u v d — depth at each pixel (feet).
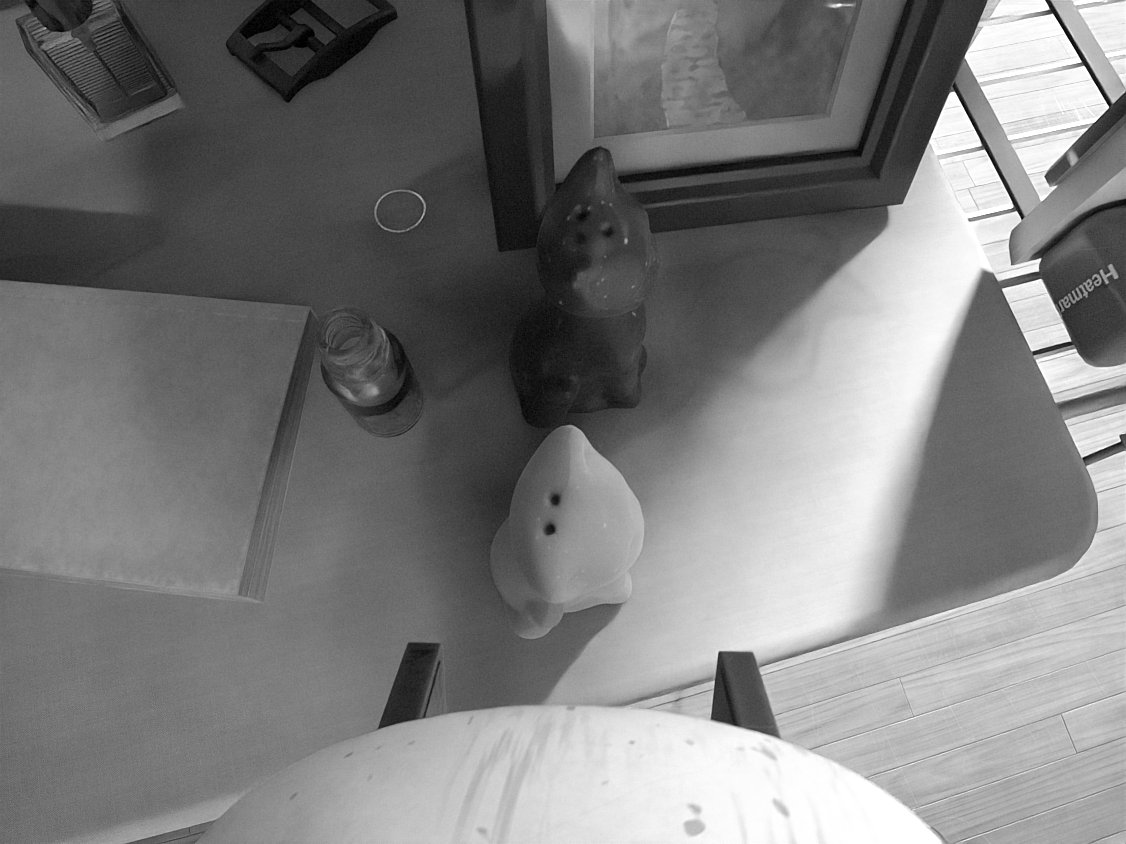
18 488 0.824
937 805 3.433
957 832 3.399
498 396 0.942
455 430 0.928
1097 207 0.927
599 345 0.765
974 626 3.678
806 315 0.981
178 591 0.830
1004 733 3.530
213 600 0.863
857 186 0.963
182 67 1.089
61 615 0.855
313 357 0.948
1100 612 3.705
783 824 0.171
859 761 3.488
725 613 0.866
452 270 0.993
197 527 0.813
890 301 0.989
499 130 0.822
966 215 1.078
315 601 0.864
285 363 0.887
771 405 0.943
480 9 0.709
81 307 0.911
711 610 0.867
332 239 1.005
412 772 0.183
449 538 0.888
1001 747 3.511
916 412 0.943
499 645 0.853
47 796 0.797
